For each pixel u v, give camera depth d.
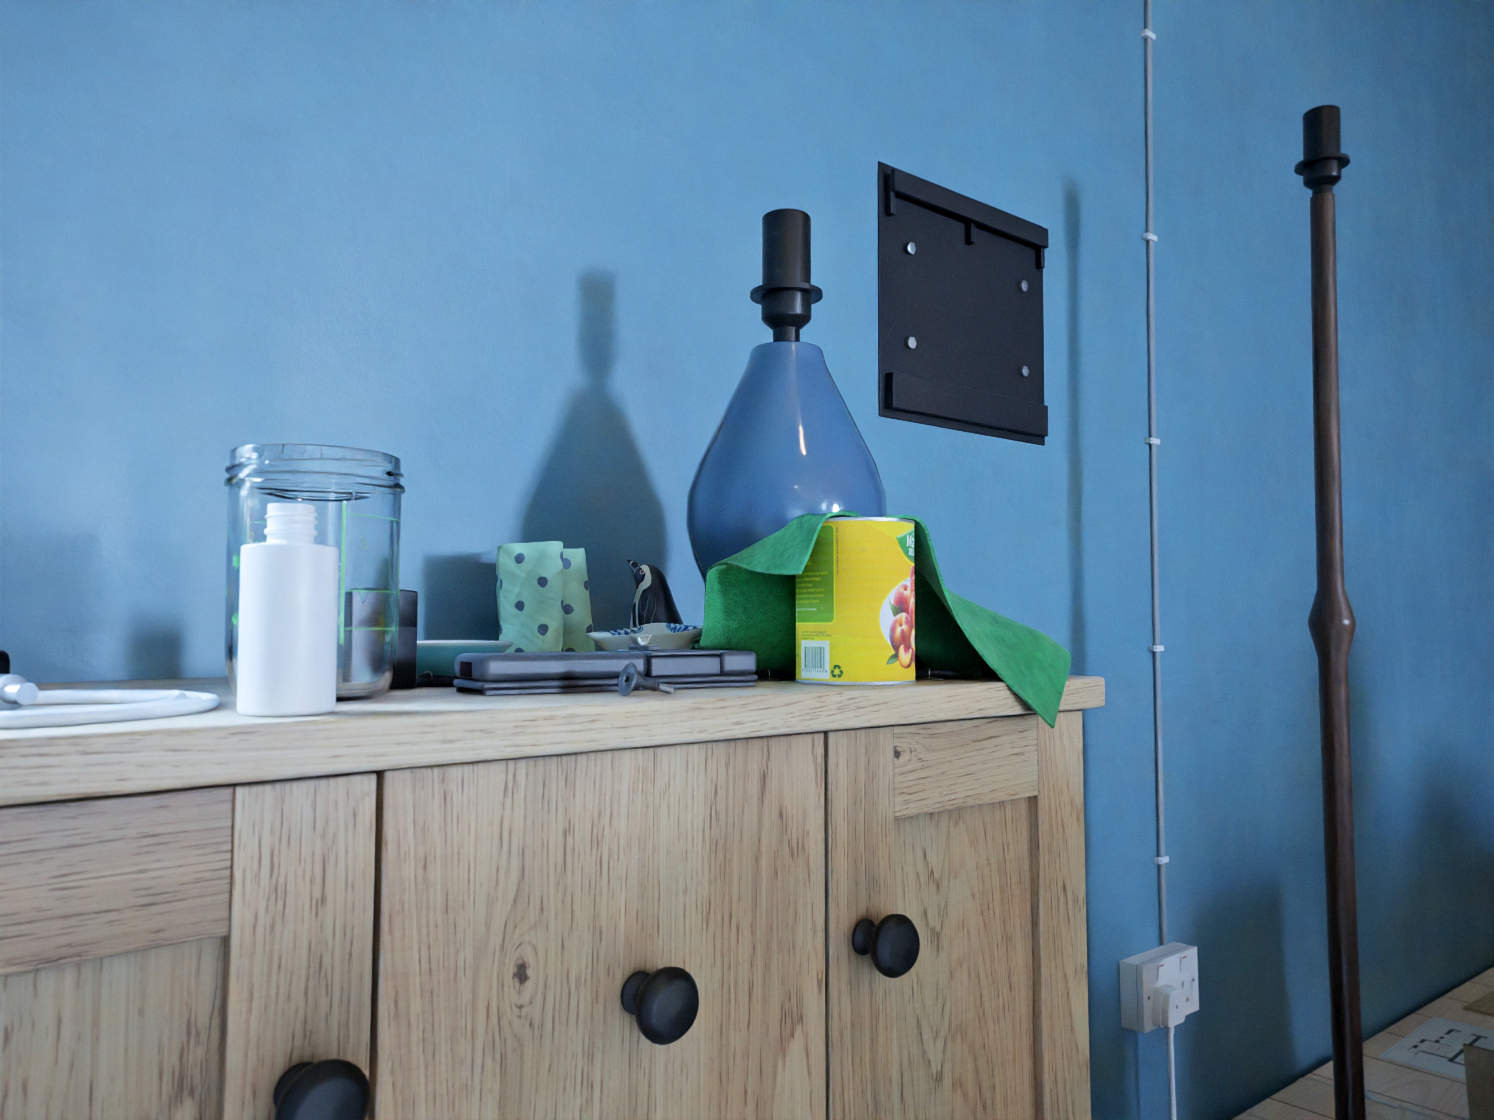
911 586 0.702
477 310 0.938
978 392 1.361
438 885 0.479
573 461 0.993
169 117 0.789
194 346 0.793
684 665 0.639
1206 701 1.728
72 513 0.740
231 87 0.817
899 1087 0.674
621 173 1.041
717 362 1.108
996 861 0.745
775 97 1.175
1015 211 1.449
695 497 0.852
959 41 1.384
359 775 0.458
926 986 0.694
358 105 0.878
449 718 0.472
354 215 0.872
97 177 0.758
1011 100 1.452
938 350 1.333
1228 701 1.774
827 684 0.683
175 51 0.794
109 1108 0.404
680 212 1.085
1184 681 1.687
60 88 0.747
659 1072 0.550
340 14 0.872
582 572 0.887
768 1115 0.595
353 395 0.865
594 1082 0.526
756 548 0.719
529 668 0.588
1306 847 1.933
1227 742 1.766
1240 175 1.868
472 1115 0.485
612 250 1.030
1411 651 2.283
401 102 0.902
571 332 0.998
